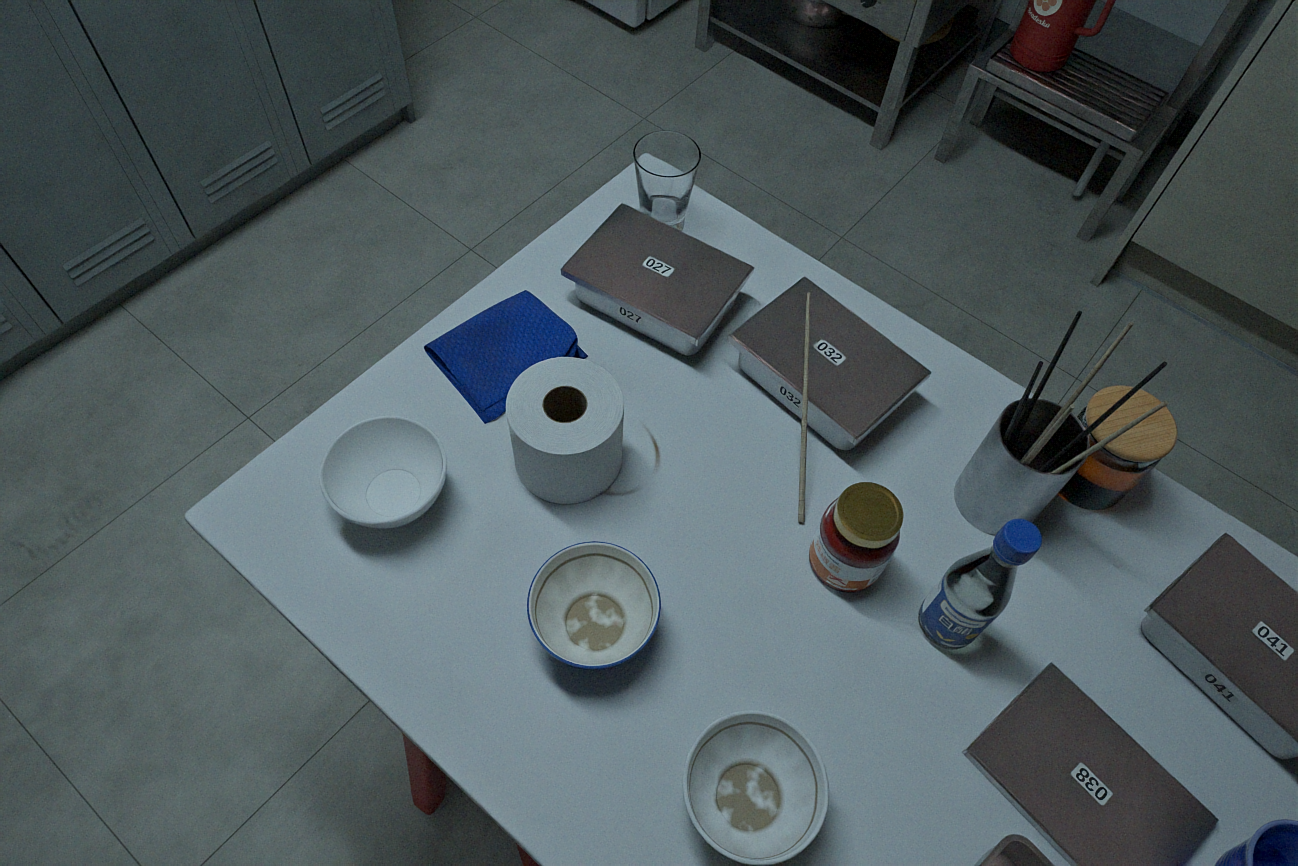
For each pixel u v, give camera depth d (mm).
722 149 2283
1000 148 2333
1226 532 946
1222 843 787
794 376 956
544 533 910
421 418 973
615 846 763
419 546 896
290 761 1481
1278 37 1551
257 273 2006
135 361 1871
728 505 936
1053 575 912
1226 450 1882
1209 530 947
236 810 1439
